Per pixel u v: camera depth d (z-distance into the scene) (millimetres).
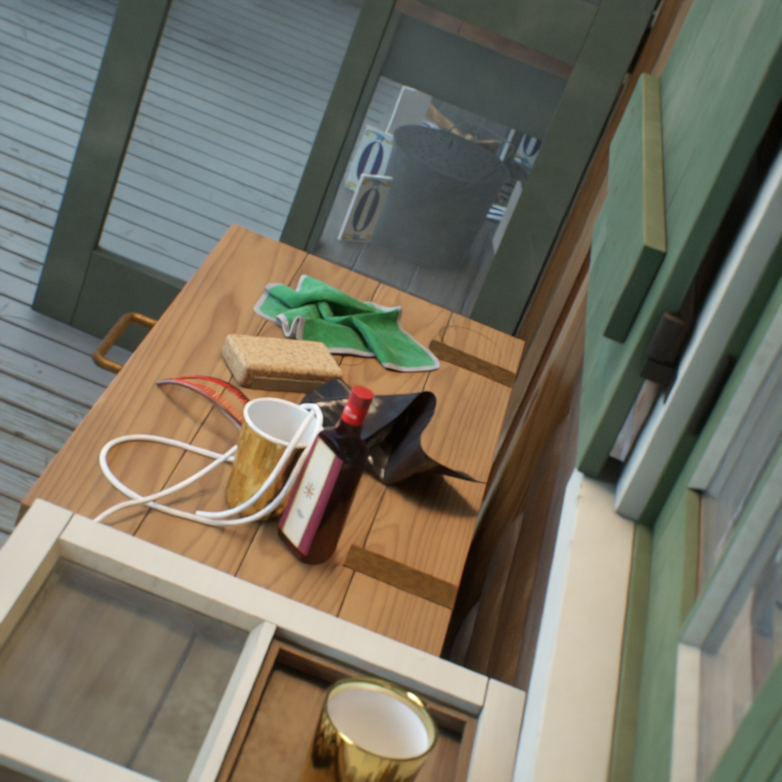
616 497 1266
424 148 3553
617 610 1142
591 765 991
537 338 3164
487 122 4522
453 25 3190
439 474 1754
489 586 2194
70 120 4220
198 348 1872
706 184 1191
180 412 1747
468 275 3632
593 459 1276
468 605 2363
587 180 3057
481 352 2106
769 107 1144
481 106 3308
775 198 1133
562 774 975
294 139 4623
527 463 2255
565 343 2175
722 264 1215
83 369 3256
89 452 1630
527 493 2274
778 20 1153
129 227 3831
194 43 4995
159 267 3717
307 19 5550
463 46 3265
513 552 2196
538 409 2220
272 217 4142
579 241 3071
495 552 2296
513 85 3280
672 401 1207
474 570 2338
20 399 3095
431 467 1729
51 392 3156
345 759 1235
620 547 1213
